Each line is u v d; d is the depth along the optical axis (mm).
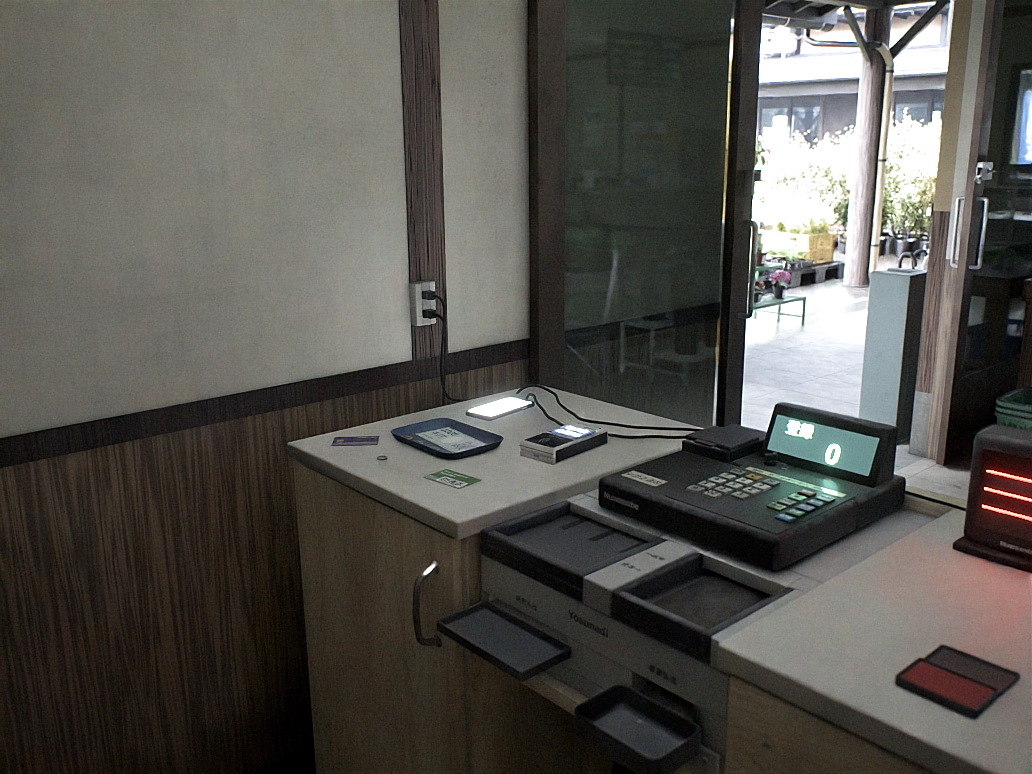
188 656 1892
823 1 8045
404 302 2087
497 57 2135
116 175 1632
